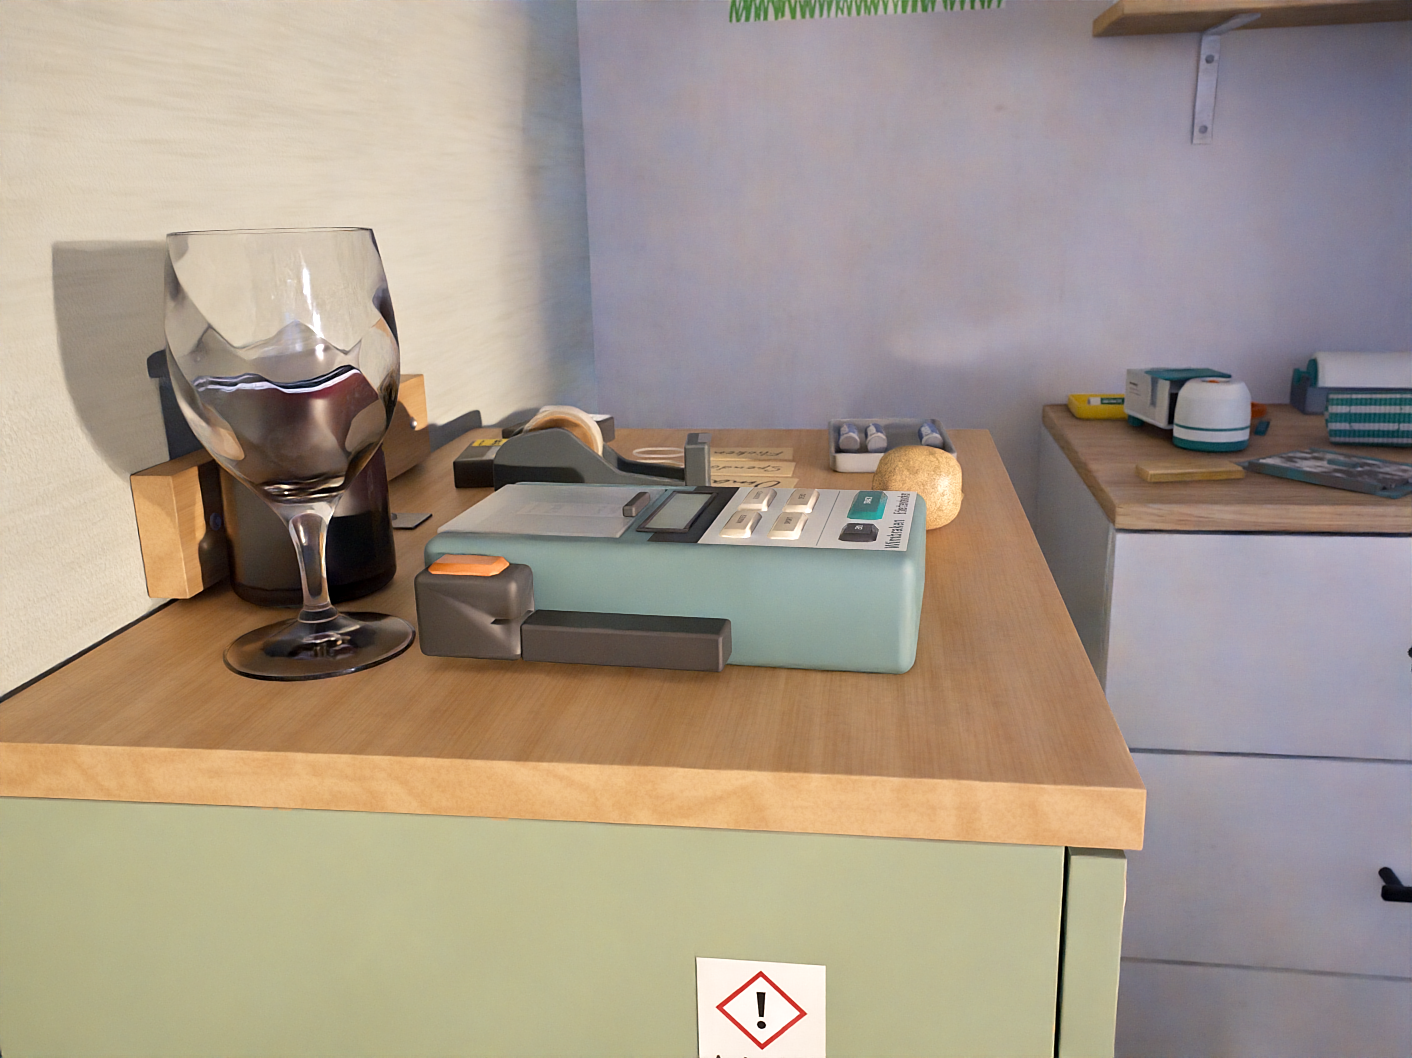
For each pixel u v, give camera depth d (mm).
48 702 474
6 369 483
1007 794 391
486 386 1064
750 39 1344
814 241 1392
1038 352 1391
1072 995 410
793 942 417
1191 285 1349
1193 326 1360
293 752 425
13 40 486
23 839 451
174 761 432
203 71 619
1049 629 523
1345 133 1288
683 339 1444
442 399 957
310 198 734
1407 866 1010
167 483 559
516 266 1147
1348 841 1012
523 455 701
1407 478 986
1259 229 1324
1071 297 1370
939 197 1360
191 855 442
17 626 491
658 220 1411
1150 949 1063
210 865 442
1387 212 1302
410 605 575
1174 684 996
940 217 1366
